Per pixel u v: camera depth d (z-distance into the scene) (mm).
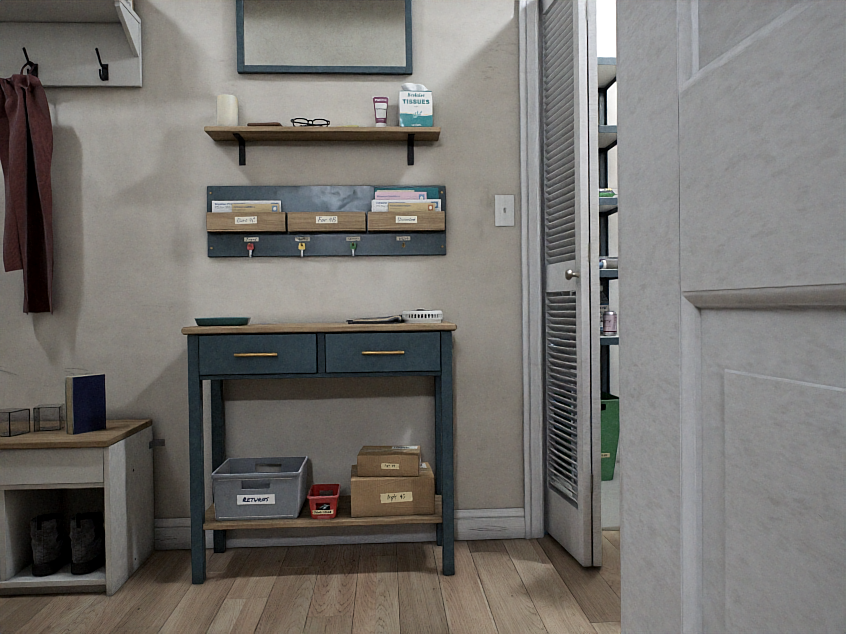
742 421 440
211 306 2306
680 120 512
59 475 1918
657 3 547
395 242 2329
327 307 2330
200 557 2006
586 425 2066
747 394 434
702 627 510
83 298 2281
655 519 564
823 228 359
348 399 2338
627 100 609
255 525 2022
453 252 2353
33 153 2190
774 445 407
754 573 429
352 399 2339
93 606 1864
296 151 2317
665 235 539
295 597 1908
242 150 2302
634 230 598
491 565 2127
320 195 2312
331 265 2329
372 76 2329
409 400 2351
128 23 2171
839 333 362
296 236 2308
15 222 2145
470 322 2360
